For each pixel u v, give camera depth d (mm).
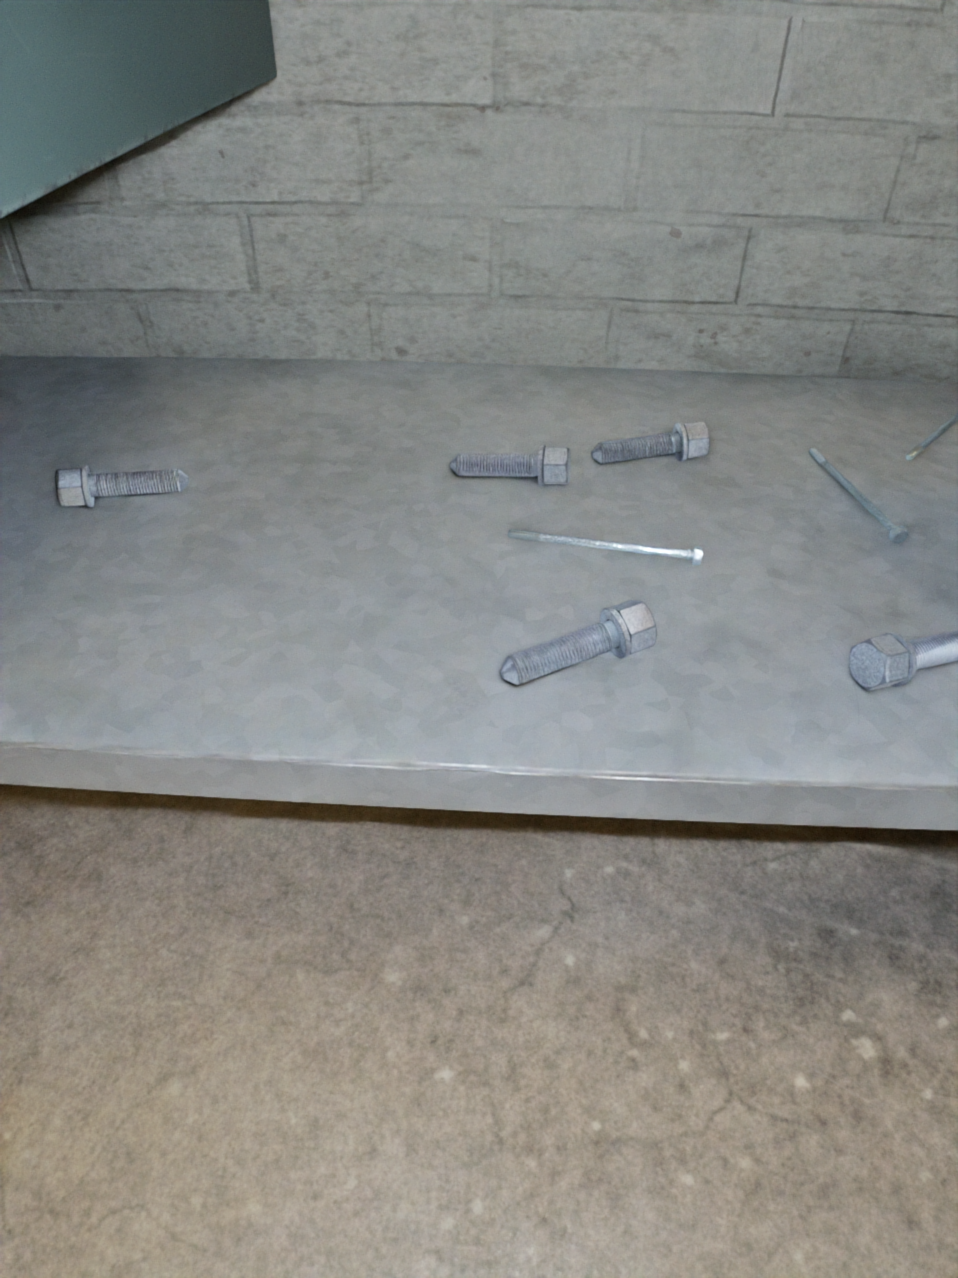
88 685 410
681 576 483
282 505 538
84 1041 452
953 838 561
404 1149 414
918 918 514
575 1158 411
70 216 687
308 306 732
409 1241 382
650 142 629
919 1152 411
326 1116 425
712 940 504
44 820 566
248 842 556
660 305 715
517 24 581
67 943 497
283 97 621
